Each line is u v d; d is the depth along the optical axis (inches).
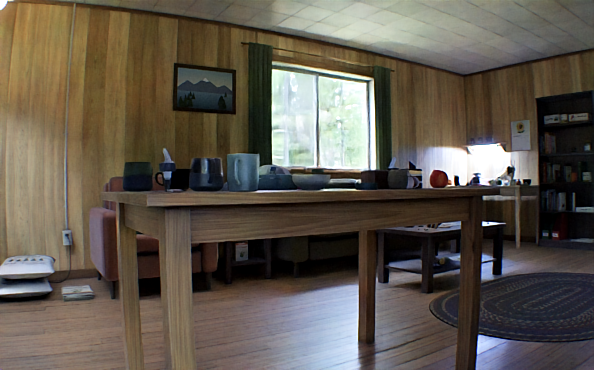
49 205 130.90
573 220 188.14
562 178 193.10
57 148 132.30
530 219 209.55
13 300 102.63
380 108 202.26
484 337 79.48
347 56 196.51
